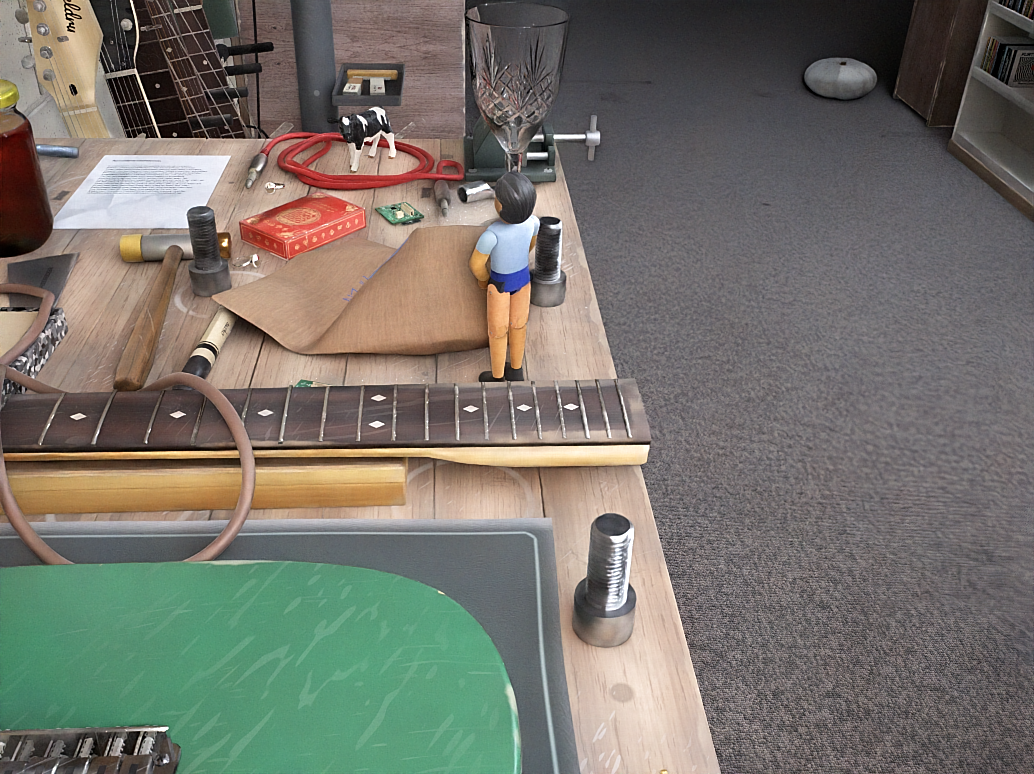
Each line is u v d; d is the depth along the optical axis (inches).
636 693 18.04
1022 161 134.88
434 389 23.13
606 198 128.77
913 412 89.11
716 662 64.42
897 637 66.59
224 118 61.19
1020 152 137.87
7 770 13.50
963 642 66.35
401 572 20.28
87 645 16.15
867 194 132.01
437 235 27.05
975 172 139.09
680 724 17.49
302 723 14.88
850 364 95.74
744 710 61.28
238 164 39.40
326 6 87.36
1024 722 61.02
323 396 22.79
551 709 17.51
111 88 51.34
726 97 166.42
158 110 56.87
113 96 51.54
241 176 38.35
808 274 111.74
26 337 25.87
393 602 17.15
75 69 44.73
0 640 16.20
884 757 58.67
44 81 44.94
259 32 108.02
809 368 94.96
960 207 129.04
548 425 22.17
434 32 109.04
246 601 17.10
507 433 21.93
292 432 21.75
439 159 40.39
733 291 107.86
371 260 30.84
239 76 108.28
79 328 28.43
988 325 102.85
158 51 55.12
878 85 174.37
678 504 77.63
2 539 20.82
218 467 21.60
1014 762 58.60
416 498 22.48
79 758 13.65
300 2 86.41
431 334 26.62
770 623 67.38
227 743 14.54
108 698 15.22
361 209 34.17
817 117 158.67
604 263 112.86
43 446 21.25
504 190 23.07
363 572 17.80
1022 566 72.66
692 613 67.98
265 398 22.67
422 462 23.59
